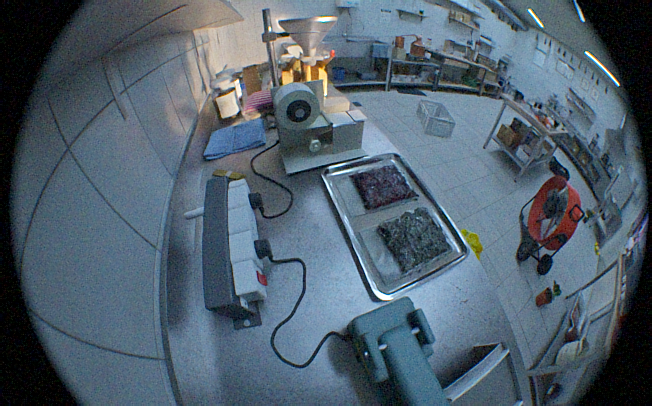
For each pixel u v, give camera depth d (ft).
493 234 4.577
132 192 0.775
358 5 6.703
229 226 1.070
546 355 1.586
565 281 3.081
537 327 2.607
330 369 0.877
